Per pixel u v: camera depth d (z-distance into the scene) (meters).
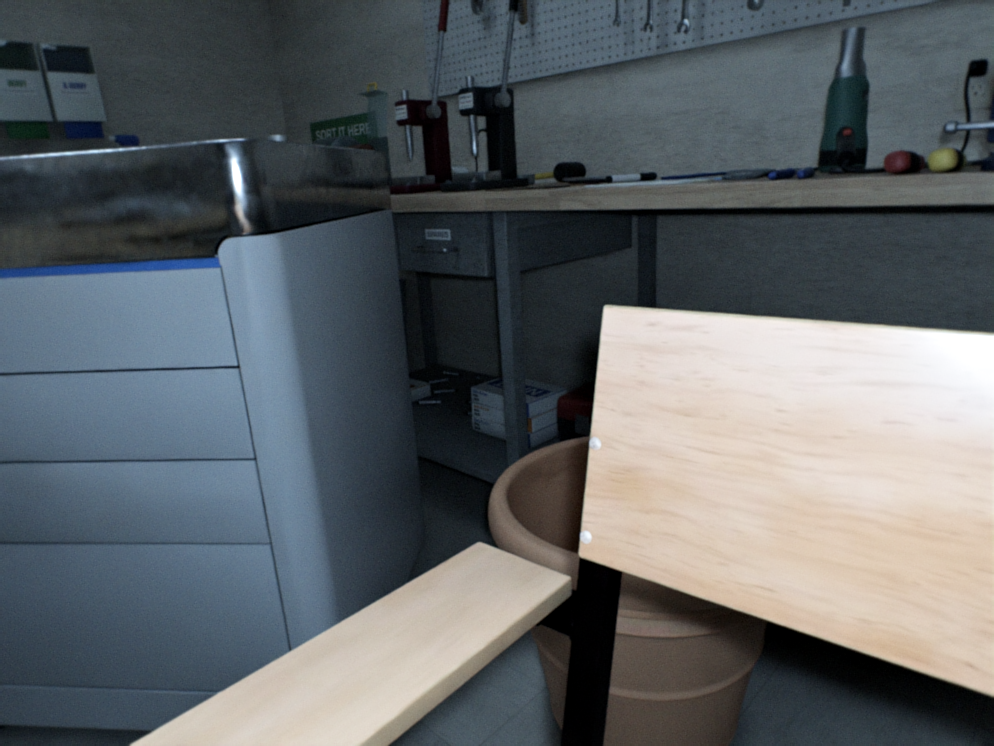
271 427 0.982
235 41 2.942
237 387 0.966
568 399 1.698
